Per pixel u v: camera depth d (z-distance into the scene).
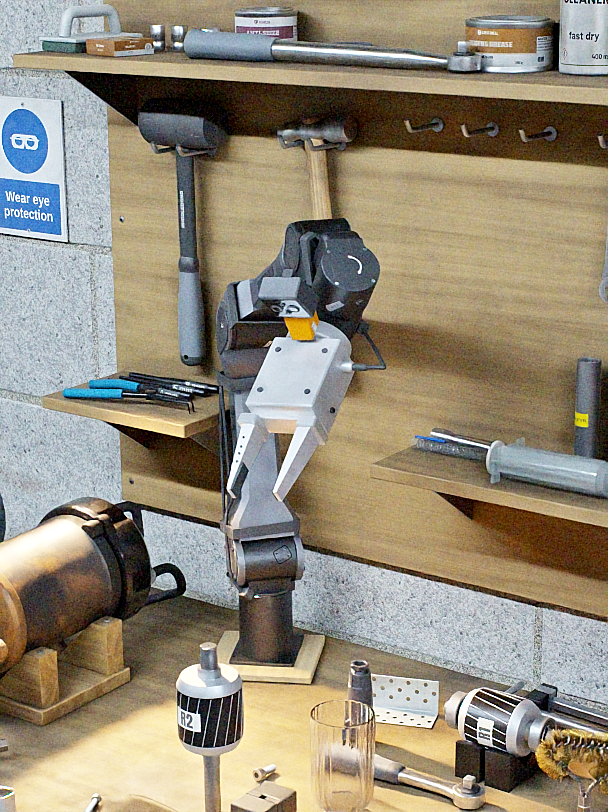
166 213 2.229
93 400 2.198
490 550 2.057
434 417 2.060
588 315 1.912
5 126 2.379
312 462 2.182
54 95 2.323
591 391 1.883
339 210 2.072
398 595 2.176
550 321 1.941
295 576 2.136
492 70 1.806
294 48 1.908
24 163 2.374
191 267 2.181
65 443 2.457
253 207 2.146
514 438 2.003
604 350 1.910
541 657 2.076
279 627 2.136
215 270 2.203
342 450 2.151
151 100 2.149
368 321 2.084
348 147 2.045
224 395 2.214
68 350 2.412
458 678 2.121
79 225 2.349
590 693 2.043
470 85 1.737
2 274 2.454
